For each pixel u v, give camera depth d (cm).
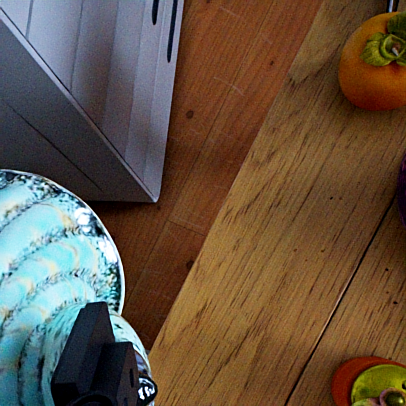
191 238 125.0
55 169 106.4
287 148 47.9
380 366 34.7
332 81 47.0
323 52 47.4
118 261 19.6
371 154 45.3
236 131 123.1
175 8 123.0
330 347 45.3
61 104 75.9
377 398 33.3
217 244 49.5
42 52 65.3
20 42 60.5
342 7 47.2
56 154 97.1
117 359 13.1
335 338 45.2
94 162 100.0
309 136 47.3
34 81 69.7
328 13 47.5
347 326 44.9
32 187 18.5
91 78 80.5
